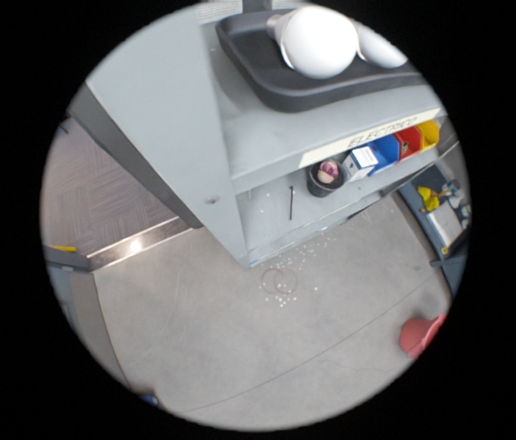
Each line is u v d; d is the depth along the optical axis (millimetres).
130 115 59
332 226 1346
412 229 1471
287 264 1372
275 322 1244
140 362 1129
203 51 51
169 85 56
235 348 1186
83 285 1150
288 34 124
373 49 143
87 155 1670
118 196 1528
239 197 539
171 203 954
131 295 1277
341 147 162
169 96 60
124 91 51
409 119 168
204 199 136
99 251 1373
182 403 1049
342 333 1220
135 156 592
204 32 195
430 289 1308
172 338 1195
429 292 1301
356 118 151
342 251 1408
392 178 569
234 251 394
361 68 169
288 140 141
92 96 365
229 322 1240
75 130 1788
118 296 1270
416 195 1393
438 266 1367
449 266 1178
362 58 172
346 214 952
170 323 1226
